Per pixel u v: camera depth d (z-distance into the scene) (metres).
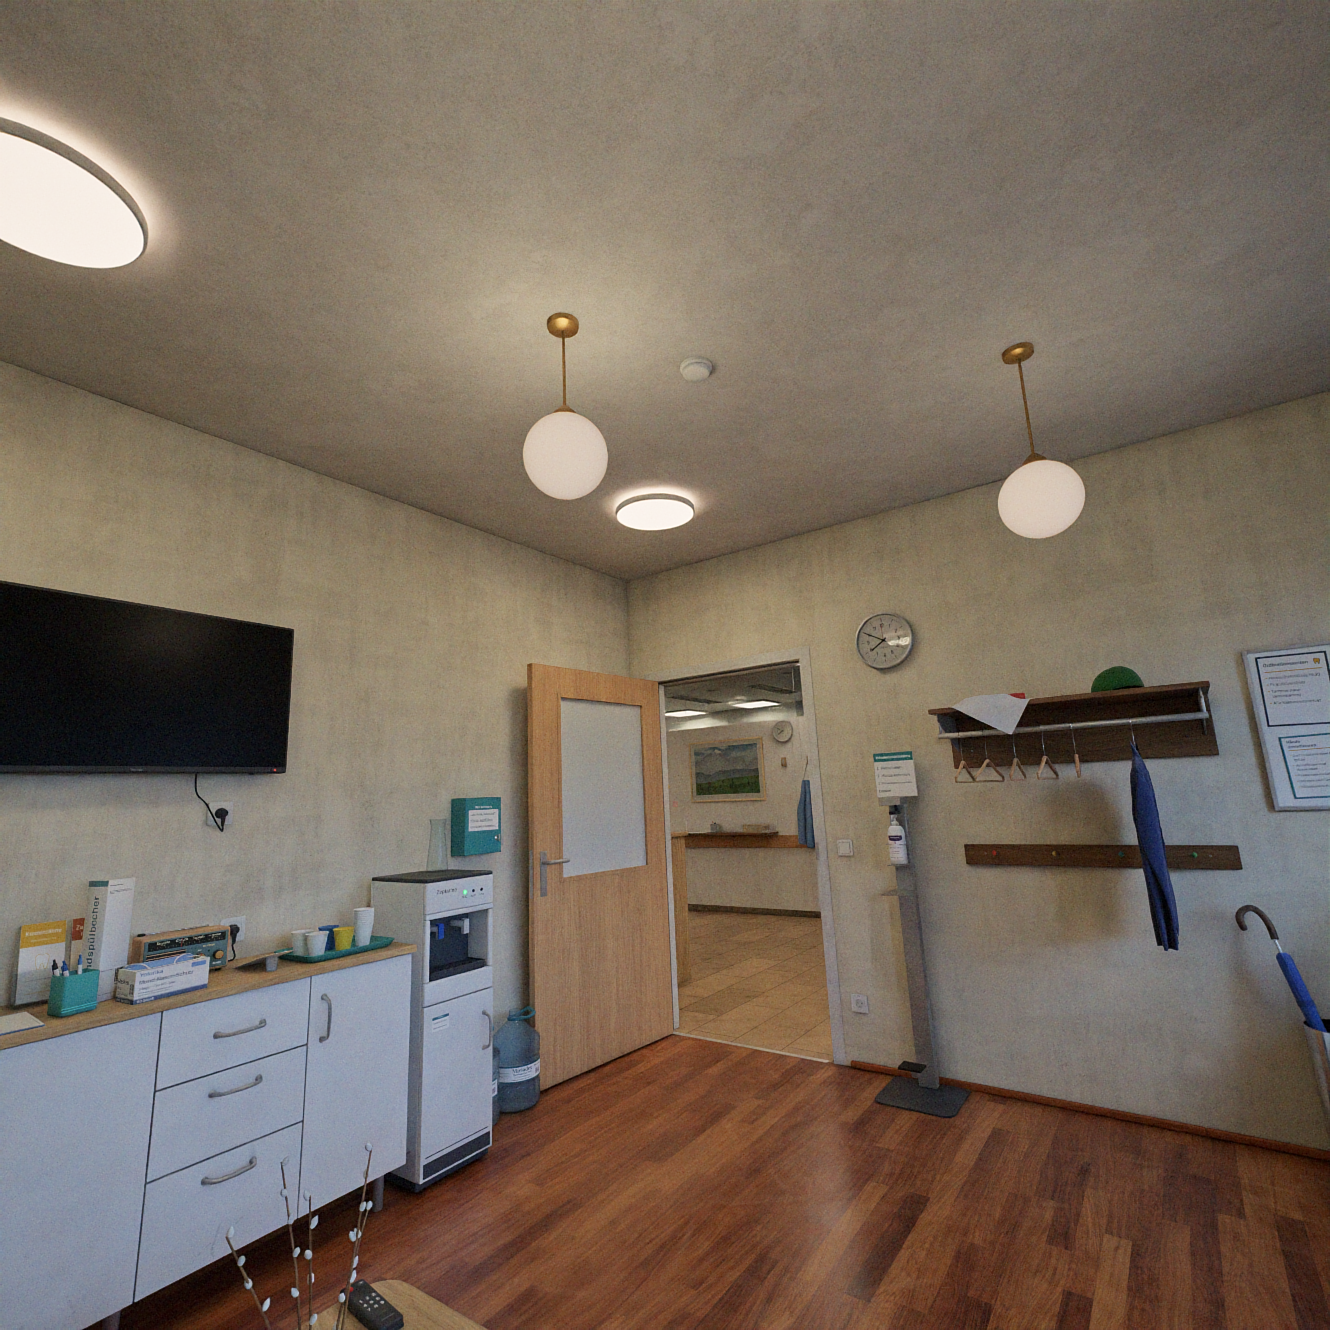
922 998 3.286
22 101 1.478
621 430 2.849
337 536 3.122
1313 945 2.630
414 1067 2.621
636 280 2.035
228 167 1.637
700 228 1.862
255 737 2.644
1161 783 2.951
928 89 1.526
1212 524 2.966
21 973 2.025
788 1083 3.355
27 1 1.304
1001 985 3.194
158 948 2.235
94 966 2.034
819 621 3.942
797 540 4.089
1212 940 2.795
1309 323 2.387
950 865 3.382
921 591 3.632
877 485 3.472
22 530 2.252
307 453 2.926
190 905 2.466
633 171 1.686
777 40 1.414
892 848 3.376
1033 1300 1.902
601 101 1.517
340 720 3.005
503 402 2.616
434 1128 2.599
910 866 3.392
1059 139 1.660
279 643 2.767
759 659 4.126
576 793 3.863
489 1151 2.830
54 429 2.359
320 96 1.485
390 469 3.091
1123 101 1.578
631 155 1.645
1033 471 2.269
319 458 2.971
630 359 2.395
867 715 3.712
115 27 1.348
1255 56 1.499
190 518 2.650
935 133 1.628
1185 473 3.044
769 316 2.213
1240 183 1.811
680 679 4.504
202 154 1.603
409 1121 2.598
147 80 1.443
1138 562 3.099
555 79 1.468
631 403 2.659
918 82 1.510
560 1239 2.244
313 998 2.323
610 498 3.482
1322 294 2.247
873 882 3.582
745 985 5.104
